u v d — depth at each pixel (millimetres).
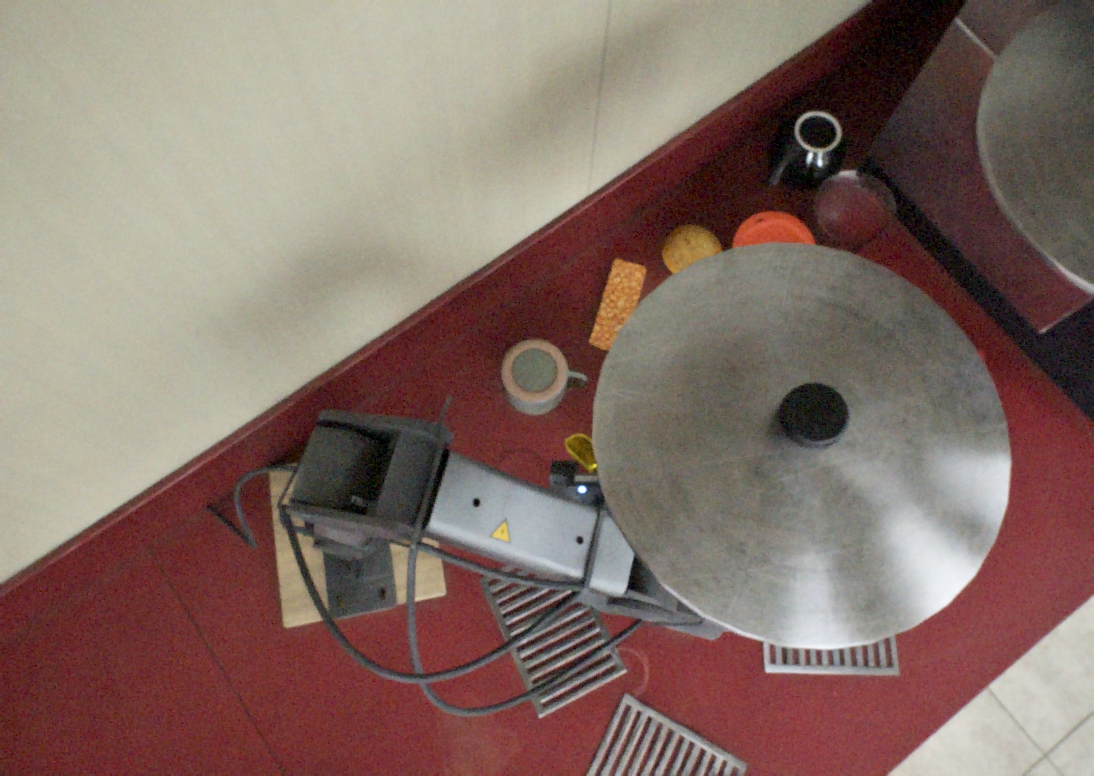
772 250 563
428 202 826
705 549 503
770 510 506
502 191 903
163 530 1026
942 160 1034
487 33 680
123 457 856
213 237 669
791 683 1006
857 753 987
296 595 1008
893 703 1002
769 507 506
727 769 976
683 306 548
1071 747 1853
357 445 644
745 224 1055
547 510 660
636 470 517
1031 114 590
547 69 774
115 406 774
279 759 976
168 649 1007
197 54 525
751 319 540
